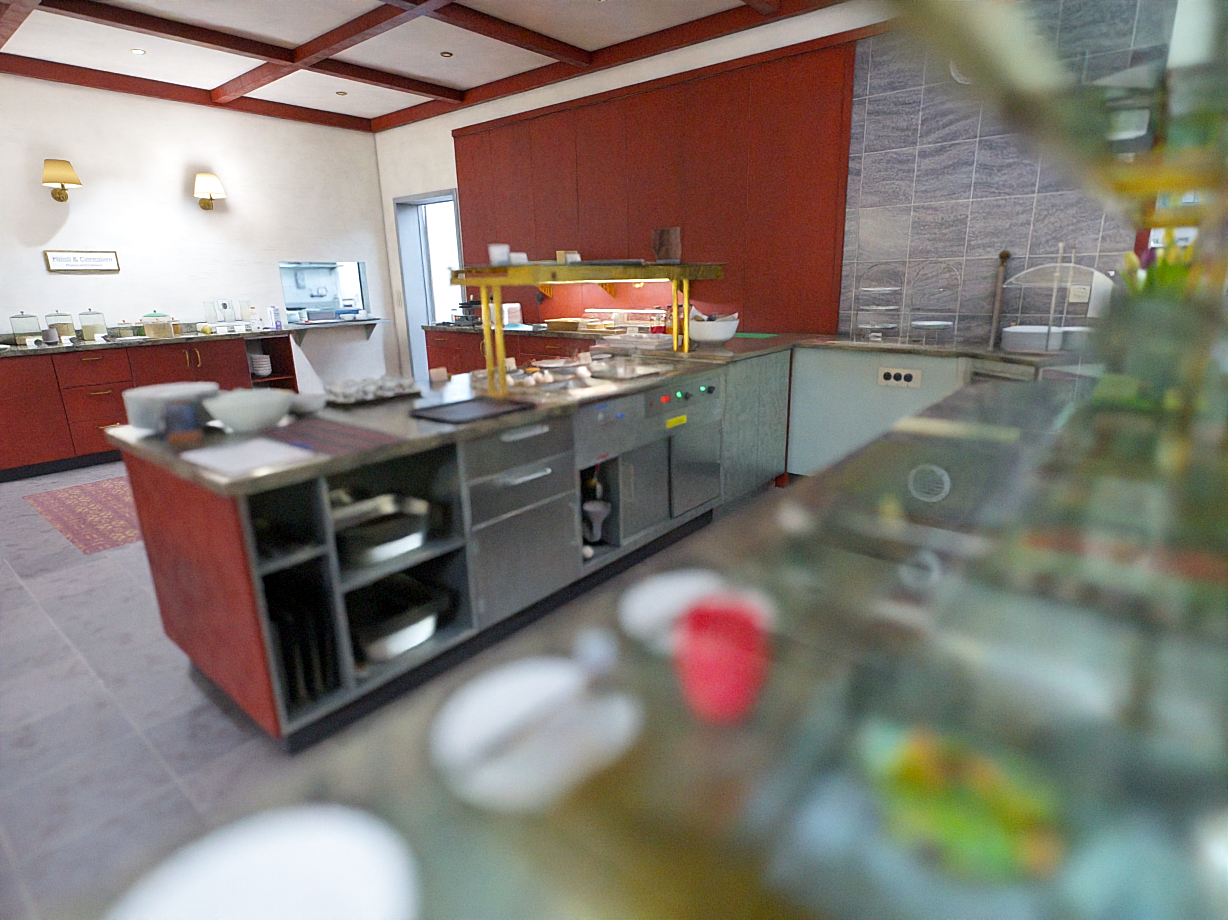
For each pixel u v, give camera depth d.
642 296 5.087
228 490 1.523
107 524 3.688
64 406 4.683
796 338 4.017
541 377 2.948
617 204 5.046
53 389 4.621
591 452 2.563
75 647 2.432
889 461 1.381
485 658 2.304
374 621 2.200
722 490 3.440
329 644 1.858
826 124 3.949
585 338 4.730
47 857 1.537
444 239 7.262
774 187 4.237
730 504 3.660
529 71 5.218
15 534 3.568
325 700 1.865
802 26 3.914
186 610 2.021
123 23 3.901
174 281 5.617
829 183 4.014
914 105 3.634
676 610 0.739
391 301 7.220
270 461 1.665
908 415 3.507
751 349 3.490
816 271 4.184
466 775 0.509
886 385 3.545
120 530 3.592
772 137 4.174
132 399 1.967
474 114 5.808
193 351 5.258
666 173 4.716
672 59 4.492
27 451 4.563
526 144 5.499
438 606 2.140
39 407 4.578
